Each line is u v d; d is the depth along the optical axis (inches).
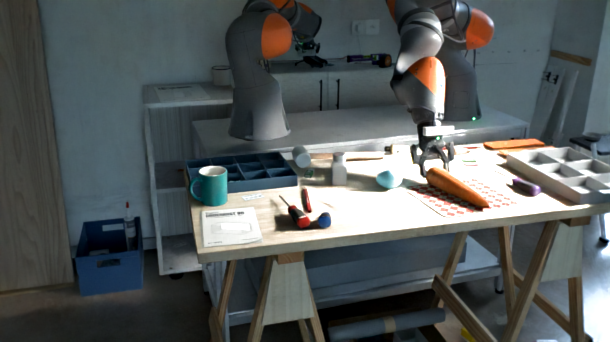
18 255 101.63
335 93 117.77
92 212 112.33
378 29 131.51
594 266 112.27
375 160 78.26
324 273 92.94
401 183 70.51
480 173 73.89
